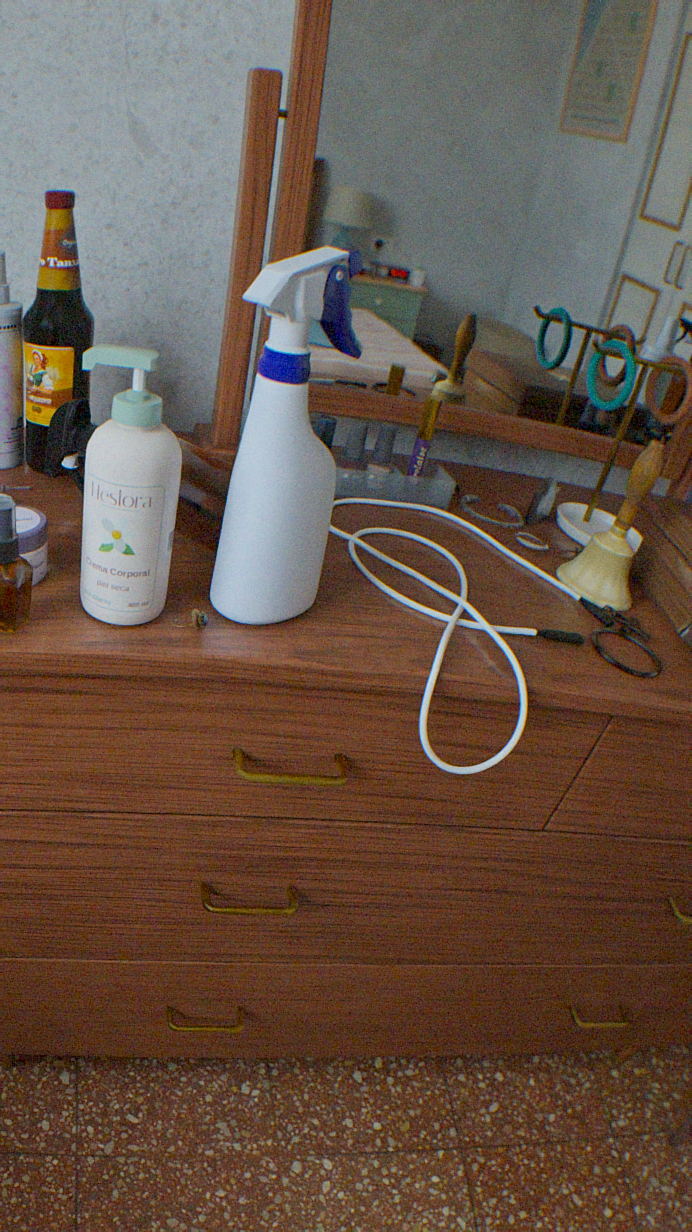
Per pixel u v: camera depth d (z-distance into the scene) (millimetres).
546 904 783
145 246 695
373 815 697
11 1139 1162
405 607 607
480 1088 1173
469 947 853
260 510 508
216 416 760
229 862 761
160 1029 1027
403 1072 1200
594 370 623
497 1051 1057
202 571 636
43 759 671
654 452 525
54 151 622
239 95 559
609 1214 1020
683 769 612
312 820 711
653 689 548
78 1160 1139
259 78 487
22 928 864
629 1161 1069
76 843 752
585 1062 1185
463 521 709
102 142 611
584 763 625
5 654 569
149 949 884
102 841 748
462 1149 1112
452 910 801
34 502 720
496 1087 1171
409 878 764
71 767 676
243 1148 1139
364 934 843
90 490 513
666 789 634
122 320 763
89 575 563
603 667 564
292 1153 1129
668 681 556
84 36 527
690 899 759
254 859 755
